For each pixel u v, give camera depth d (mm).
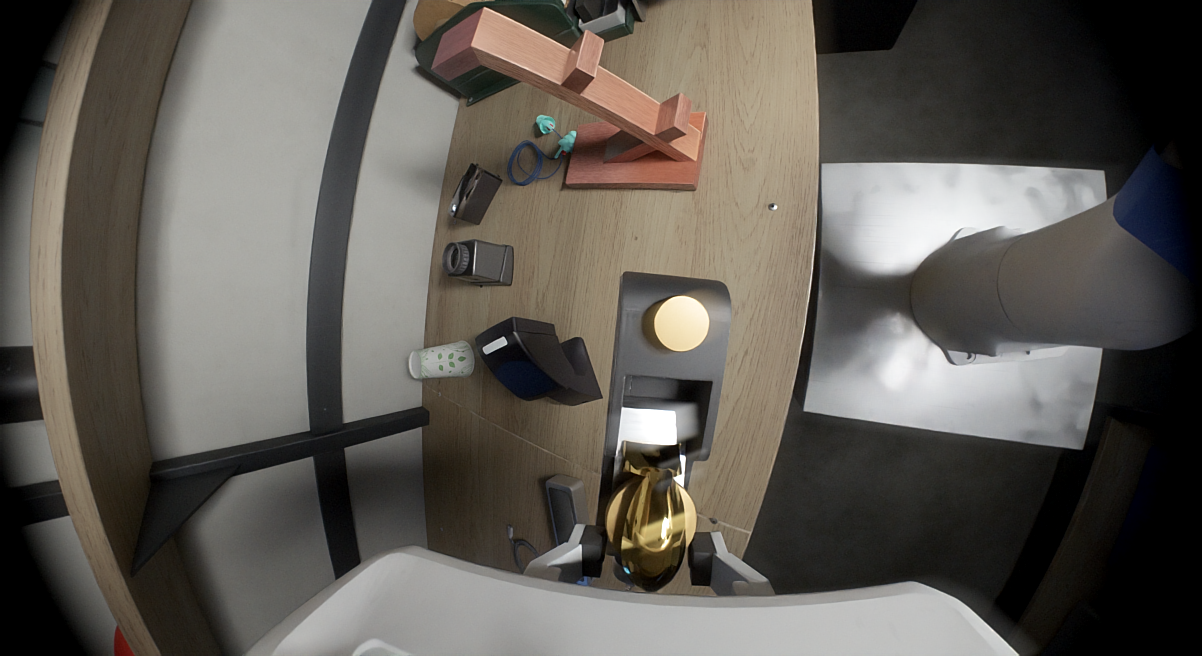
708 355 113
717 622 61
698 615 64
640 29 380
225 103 279
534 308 480
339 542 479
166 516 199
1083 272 97
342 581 64
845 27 743
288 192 389
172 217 258
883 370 318
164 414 266
